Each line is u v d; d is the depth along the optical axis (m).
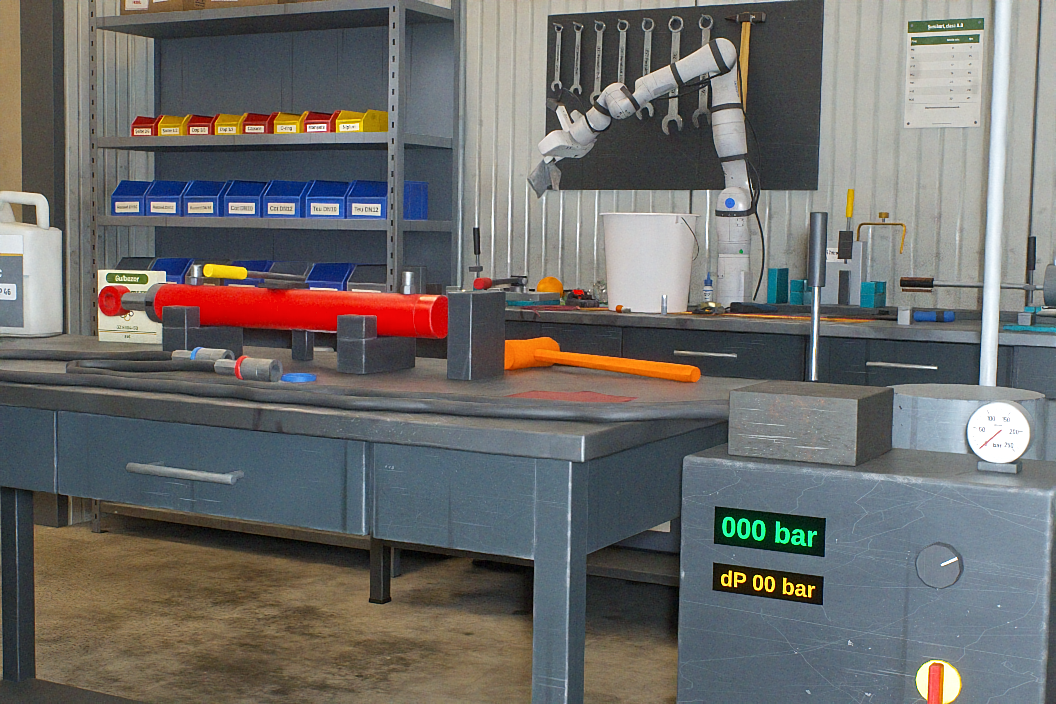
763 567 1.551
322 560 4.925
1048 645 1.424
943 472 1.503
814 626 1.529
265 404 1.807
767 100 4.406
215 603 4.341
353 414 1.728
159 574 4.687
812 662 1.532
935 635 1.470
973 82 4.129
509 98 4.831
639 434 1.709
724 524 1.567
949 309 4.071
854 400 1.523
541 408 1.701
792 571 1.536
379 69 5.016
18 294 2.758
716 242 4.526
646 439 1.728
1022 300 4.111
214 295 2.380
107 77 5.467
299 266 5.077
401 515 1.743
